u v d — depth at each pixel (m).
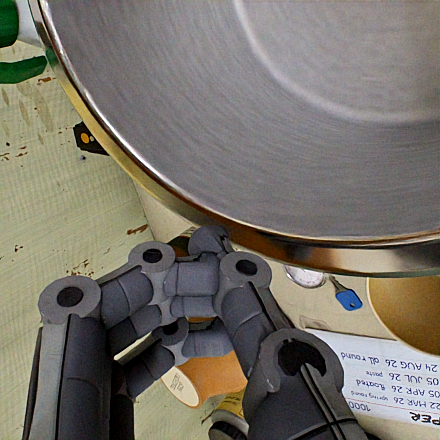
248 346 0.098
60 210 0.433
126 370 0.127
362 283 0.347
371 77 0.264
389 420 0.400
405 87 0.253
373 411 0.407
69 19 0.196
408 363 0.349
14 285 0.393
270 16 0.291
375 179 0.178
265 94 0.288
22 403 0.393
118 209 0.493
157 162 0.191
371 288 0.266
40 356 0.089
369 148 0.228
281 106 0.285
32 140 0.406
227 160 0.210
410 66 0.244
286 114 0.278
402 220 0.127
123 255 0.500
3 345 0.381
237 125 0.244
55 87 0.425
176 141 0.209
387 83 0.259
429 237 0.112
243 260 0.121
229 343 0.137
